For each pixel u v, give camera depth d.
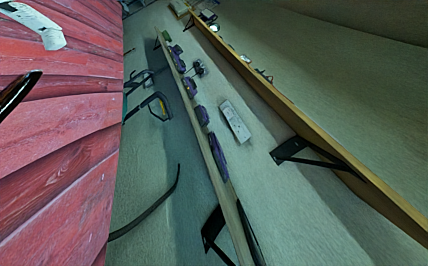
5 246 0.214
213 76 0.895
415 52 0.777
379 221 0.567
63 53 0.343
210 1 1.481
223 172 0.525
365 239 0.558
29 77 0.253
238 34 1.054
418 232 0.455
